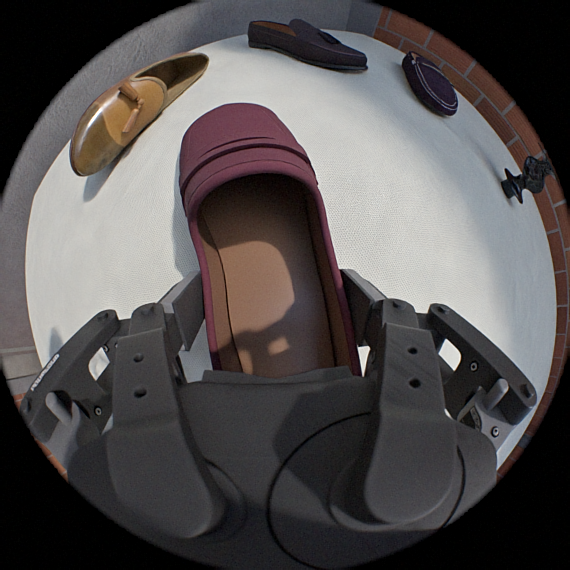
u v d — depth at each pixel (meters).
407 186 0.141
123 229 0.136
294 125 0.146
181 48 0.209
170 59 0.089
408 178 0.142
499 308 0.132
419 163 0.144
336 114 0.148
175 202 0.138
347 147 0.144
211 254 0.107
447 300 0.132
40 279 0.131
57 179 0.148
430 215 0.139
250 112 0.107
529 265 0.139
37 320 0.124
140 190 0.140
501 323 0.130
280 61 0.163
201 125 0.106
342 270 0.095
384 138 0.146
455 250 0.137
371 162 0.143
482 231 0.140
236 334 0.110
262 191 0.130
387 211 0.138
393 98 0.157
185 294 0.071
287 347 0.109
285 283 0.115
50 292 0.129
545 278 0.138
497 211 0.144
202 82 0.157
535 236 0.146
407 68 0.136
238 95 0.151
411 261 0.135
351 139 0.145
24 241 0.231
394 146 0.146
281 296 0.113
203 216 0.132
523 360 0.123
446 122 0.157
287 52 0.156
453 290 0.133
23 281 0.293
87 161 0.093
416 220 0.138
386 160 0.143
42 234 0.138
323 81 0.156
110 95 0.065
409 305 0.059
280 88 0.153
